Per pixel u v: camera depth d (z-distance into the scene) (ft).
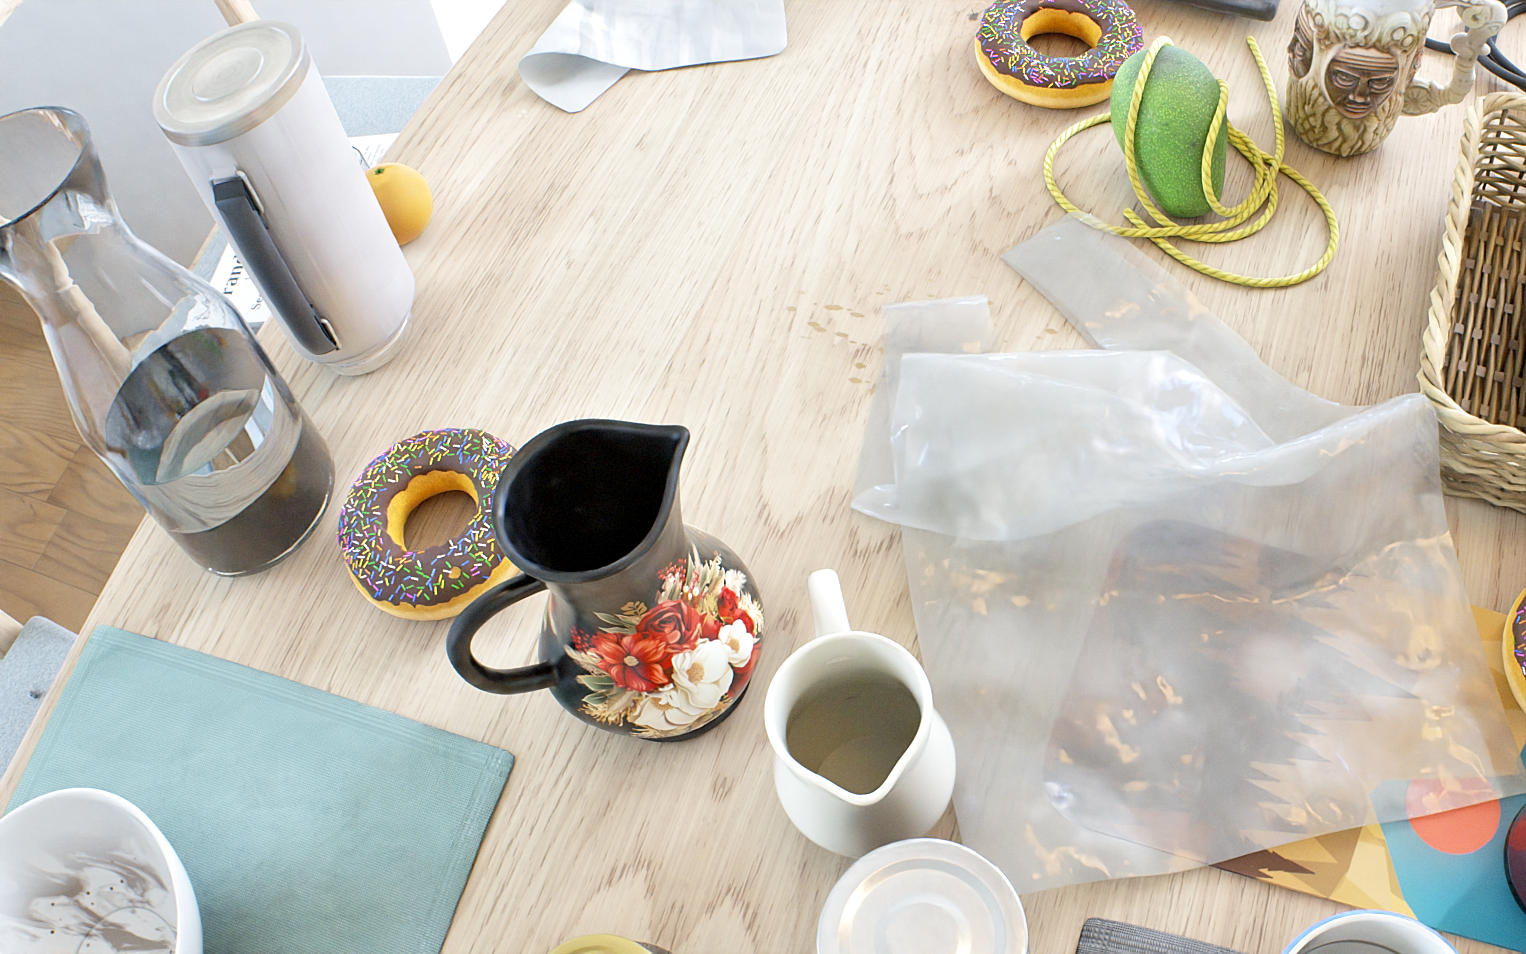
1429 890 1.859
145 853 1.611
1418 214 2.512
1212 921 1.828
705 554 1.734
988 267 2.361
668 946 1.748
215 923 1.673
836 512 2.096
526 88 2.536
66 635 2.855
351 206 1.878
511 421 2.135
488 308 2.249
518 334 2.224
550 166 2.427
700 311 2.271
